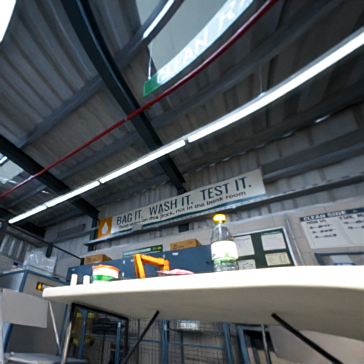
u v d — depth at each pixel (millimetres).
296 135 3512
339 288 429
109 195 5396
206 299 640
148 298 724
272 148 3620
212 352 2870
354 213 2697
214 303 677
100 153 4224
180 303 737
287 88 2399
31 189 5535
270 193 3378
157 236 4294
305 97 3225
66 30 2725
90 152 4247
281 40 2695
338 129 3290
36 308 1502
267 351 1165
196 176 4342
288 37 2620
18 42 2925
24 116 3731
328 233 2705
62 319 2279
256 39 2763
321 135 3377
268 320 826
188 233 3769
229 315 839
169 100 3232
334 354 1123
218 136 3709
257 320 861
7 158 4396
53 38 2796
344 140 3136
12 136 4117
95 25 2504
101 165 4522
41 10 2674
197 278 569
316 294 469
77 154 4329
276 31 2719
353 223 2664
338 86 3222
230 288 518
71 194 4273
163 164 3756
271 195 3035
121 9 2565
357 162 3026
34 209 4994
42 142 4205
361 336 749
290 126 3395
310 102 3276
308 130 3481
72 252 5815
